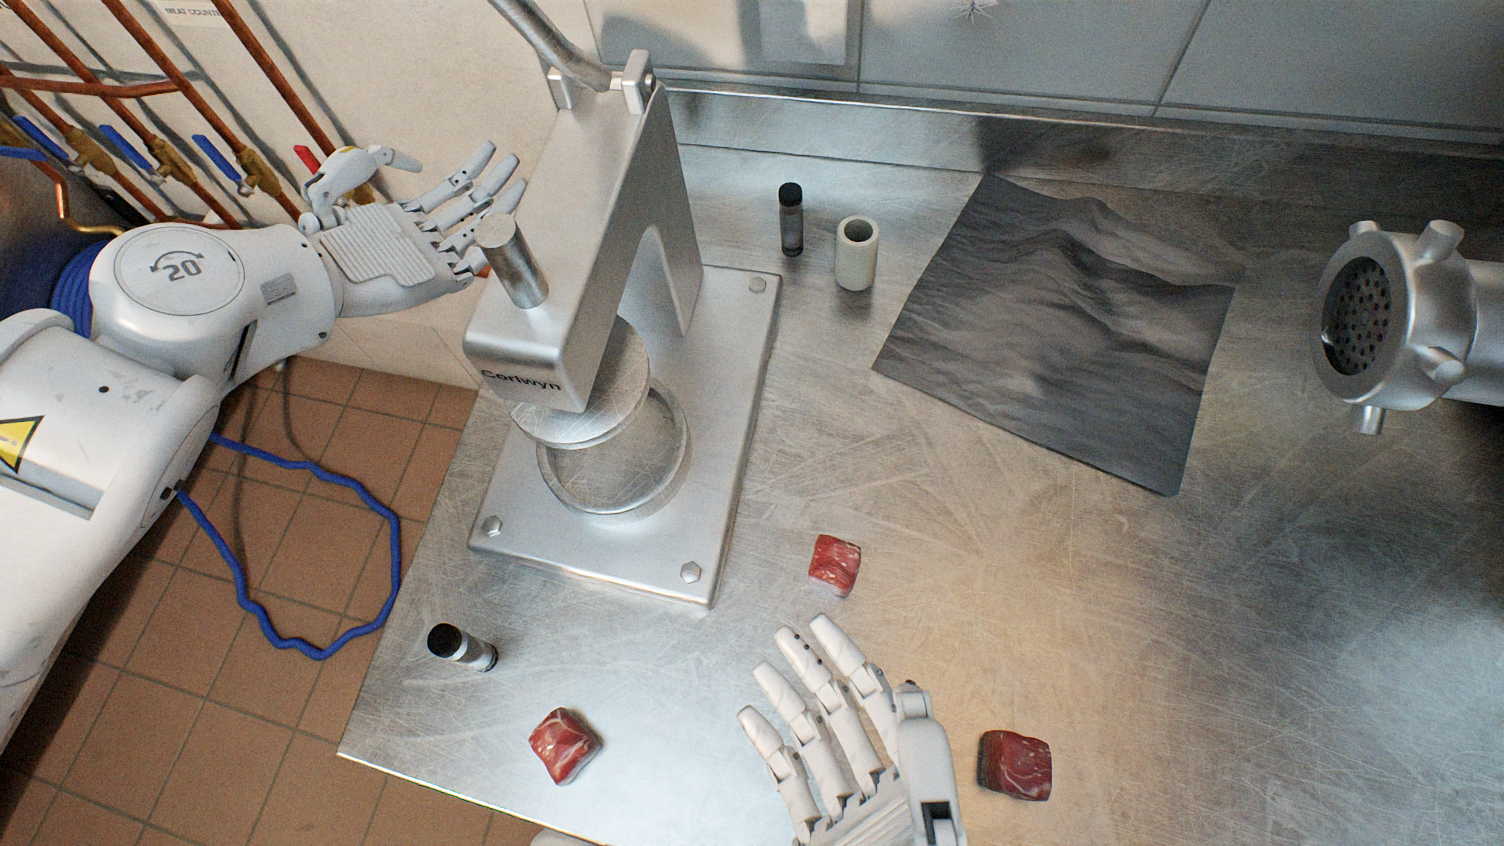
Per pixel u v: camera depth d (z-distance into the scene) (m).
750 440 0.658
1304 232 0.694
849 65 0.731
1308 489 0.582
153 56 0.900
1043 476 0.616
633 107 0.506
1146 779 0.505
